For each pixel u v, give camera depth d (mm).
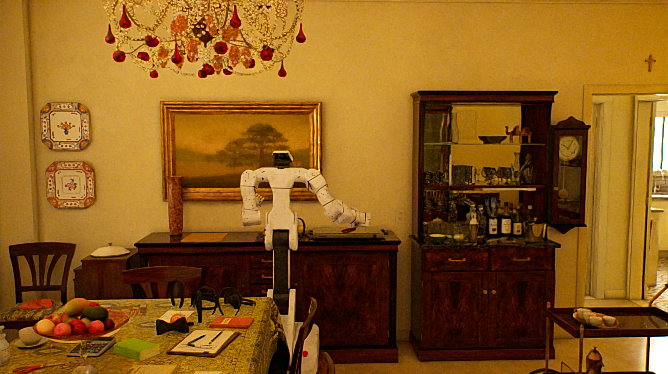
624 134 6236
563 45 4913
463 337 4612
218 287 4488
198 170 4831
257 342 2824
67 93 4744
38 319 4251
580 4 4889
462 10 4844
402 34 4837
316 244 4448
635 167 6214
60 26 4694
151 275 3798
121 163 4816
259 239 4520
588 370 3465
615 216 6313
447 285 4567
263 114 4812
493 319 4605
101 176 4817
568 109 4965
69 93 4744
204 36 2184
